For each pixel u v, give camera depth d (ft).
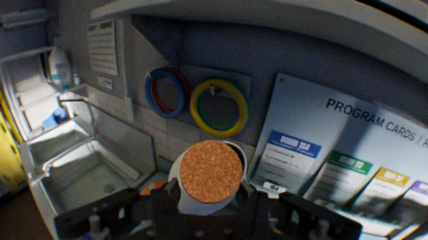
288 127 1.237
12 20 1.602
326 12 0.335
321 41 0.895
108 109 2.672
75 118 3.627
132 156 2.745
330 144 1.099
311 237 0.166
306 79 1.063
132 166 2.536
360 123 0.909
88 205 0.197
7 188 2.879
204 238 0.165
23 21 1.876
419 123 0.618
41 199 1.507
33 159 2.192
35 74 3.559
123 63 1.745
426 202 0.601
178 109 1.449
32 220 2.812
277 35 1.035
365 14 0.270
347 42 0.638
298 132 1.208
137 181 2.273
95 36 2.034
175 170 0.669
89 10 1.910
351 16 0.297
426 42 0.175
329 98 0.981
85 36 2.224
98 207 0.200
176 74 1.419
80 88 2.782
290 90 1.114
